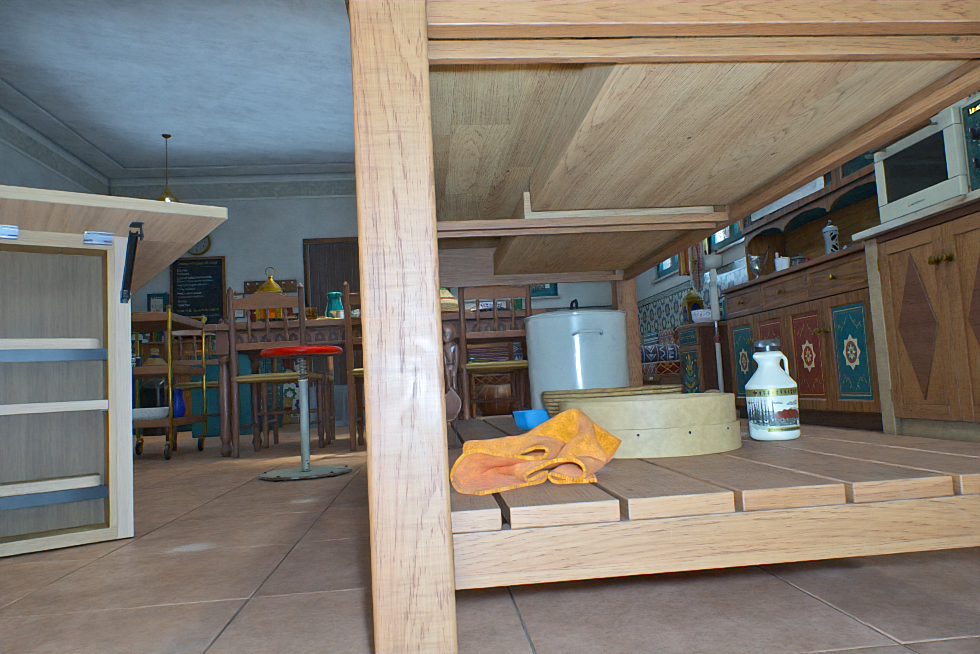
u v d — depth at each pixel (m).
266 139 7.265
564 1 0.697
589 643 0.839
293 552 1.415
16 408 1.563
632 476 0.804
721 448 1.001
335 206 8.373
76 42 5.130
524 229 1.620
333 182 8.393
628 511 0.657
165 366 3.961
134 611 1.072
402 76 0.652
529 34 0.712
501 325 4.122
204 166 7.976
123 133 6.892
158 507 2.139
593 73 0.952
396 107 0.649
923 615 0.869
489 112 1.245
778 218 4.392
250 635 0.934
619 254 2.142
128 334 1.706
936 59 0.881
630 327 2.458
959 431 2.594
